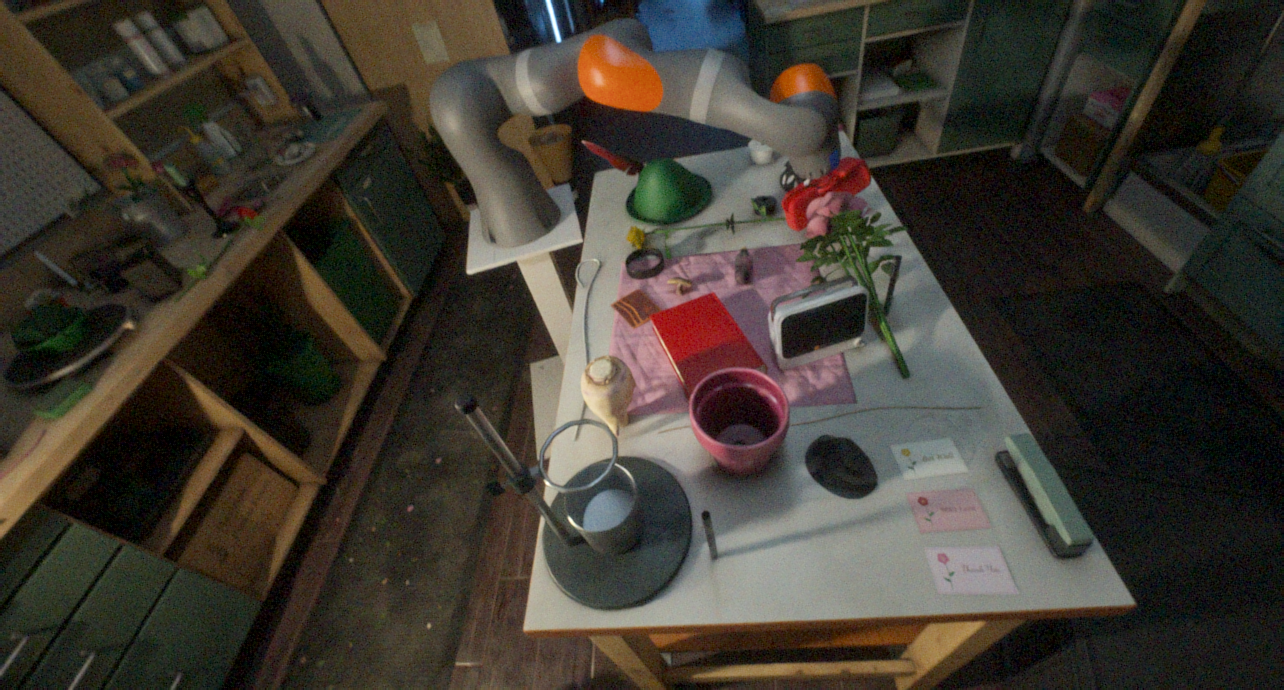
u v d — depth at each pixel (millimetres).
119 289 1510
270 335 1984
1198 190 2021
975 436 734
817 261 964
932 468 712
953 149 2613
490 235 1407
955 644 846
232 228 1671
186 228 1766
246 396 1899
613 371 757
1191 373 1637
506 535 1693
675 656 1356
